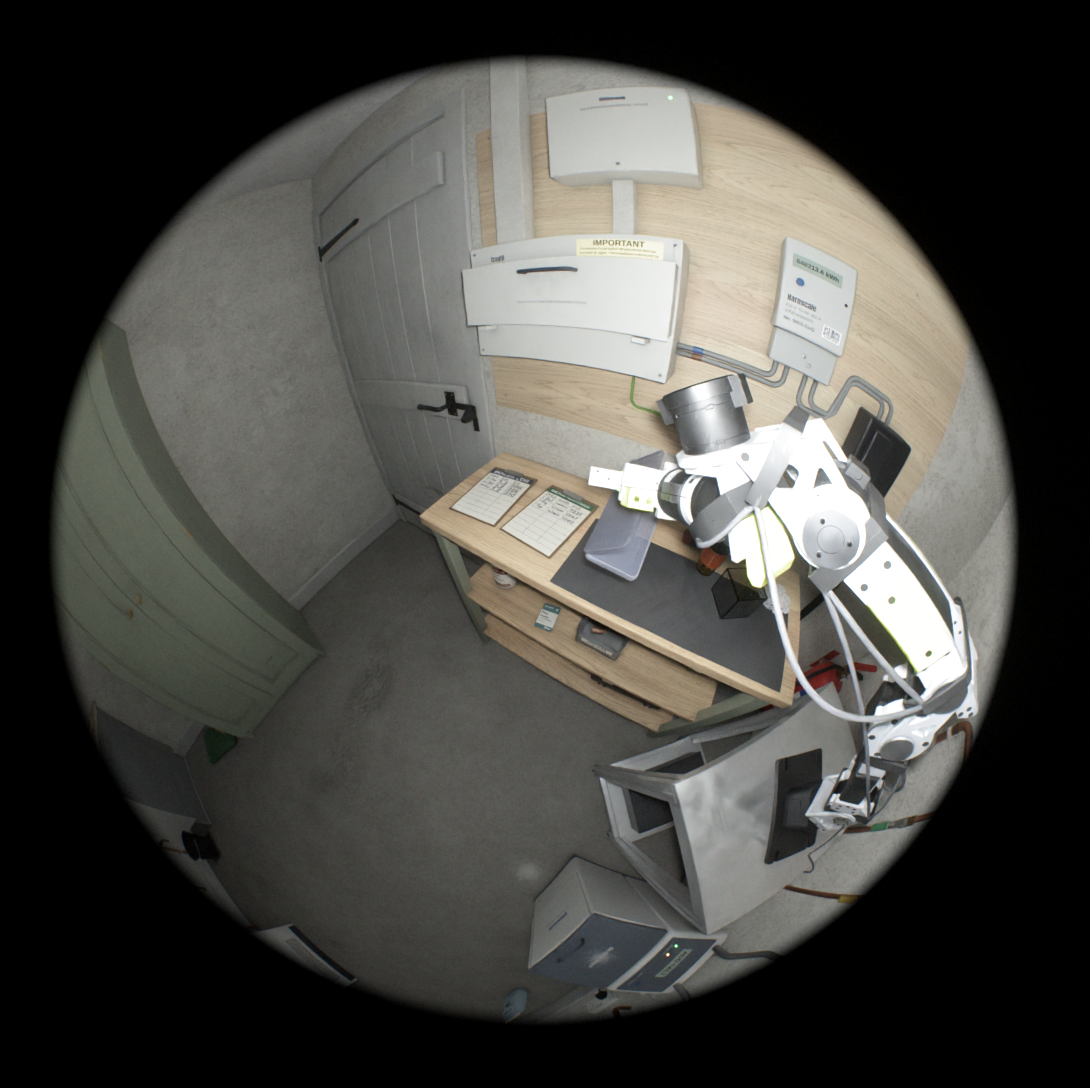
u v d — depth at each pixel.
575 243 0.306
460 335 0.689
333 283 0.739
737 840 0.196
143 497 0.287
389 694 1.148
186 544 0.487
